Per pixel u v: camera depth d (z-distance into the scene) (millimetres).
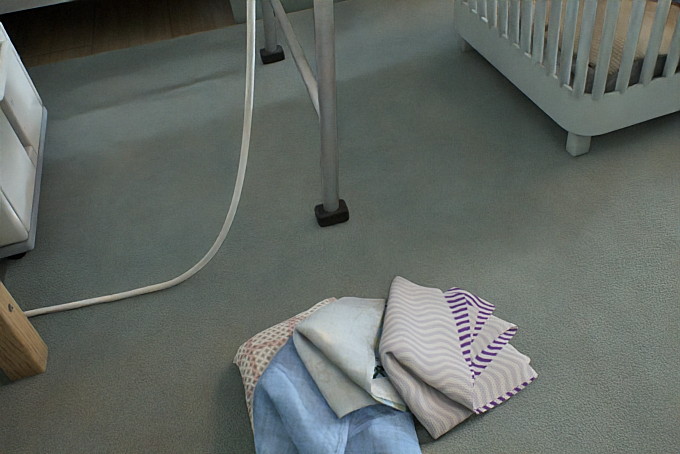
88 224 842
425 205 797
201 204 847
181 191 873
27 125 881
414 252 739
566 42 747
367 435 551
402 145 895
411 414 576
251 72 577
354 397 548
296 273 735
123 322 710
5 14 1389
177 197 864
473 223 764
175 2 1348
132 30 1269
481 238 744
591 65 815
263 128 965
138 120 1020
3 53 803
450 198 801
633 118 797
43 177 931
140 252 791
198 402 623
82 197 886
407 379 570
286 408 541
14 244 757
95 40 1252
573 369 604
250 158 912
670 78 772
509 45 883
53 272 781
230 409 613
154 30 1259
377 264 731
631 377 592
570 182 798
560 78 783
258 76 1083
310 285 719
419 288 677
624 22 853
